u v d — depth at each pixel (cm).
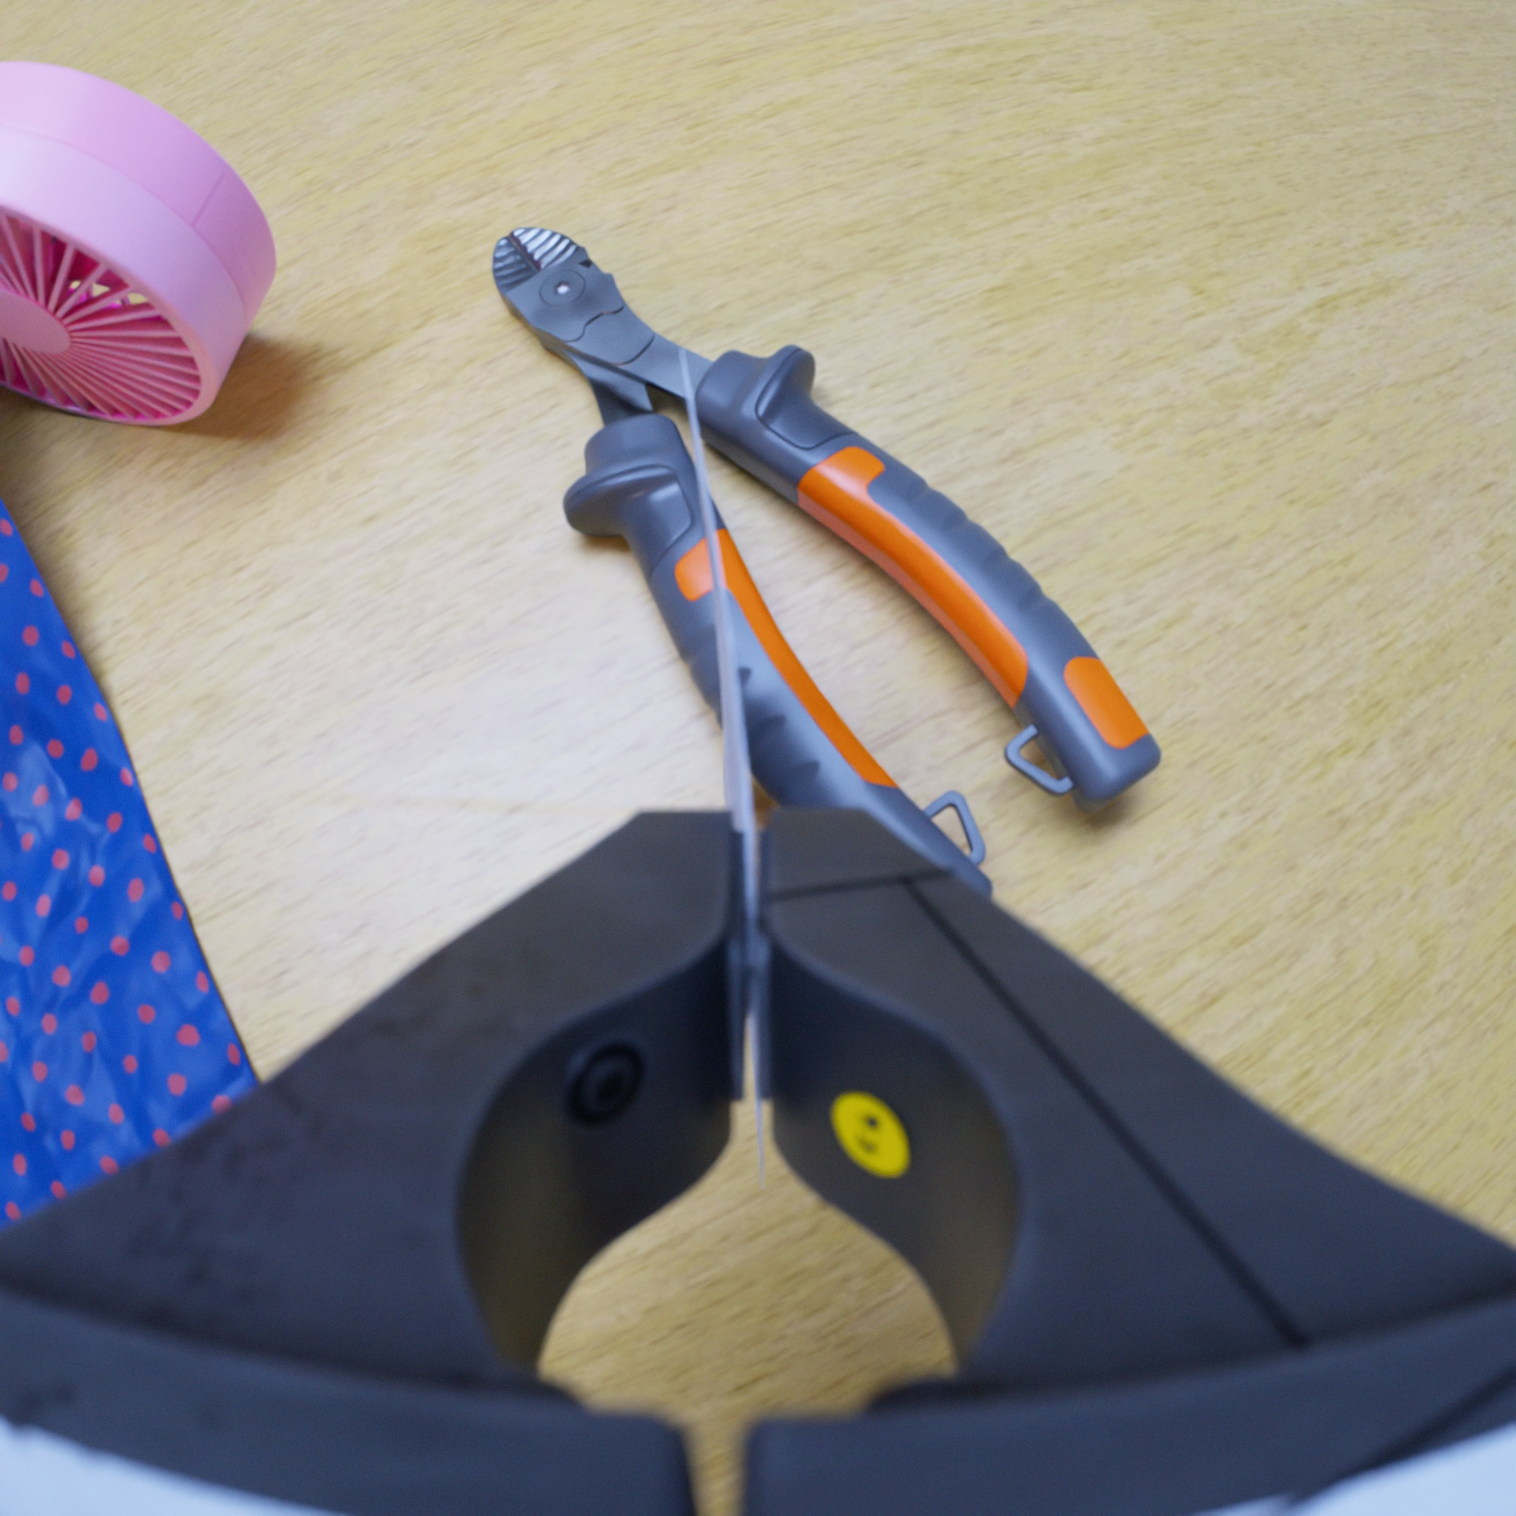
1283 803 22.7
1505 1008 22.0
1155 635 23.3
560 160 25.3
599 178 25.2
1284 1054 21.6
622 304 23.0
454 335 24.2
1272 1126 5.4
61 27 26.9
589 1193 7.2
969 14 27.2
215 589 22.8
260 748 22.1
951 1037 6.4
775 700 20.1
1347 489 24.4
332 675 22.5
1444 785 23.0
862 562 23.4
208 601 22.7
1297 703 23.2
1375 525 24.2
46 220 14.3
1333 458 24.5
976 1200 6.2
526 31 26.4
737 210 25.1
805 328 24.5
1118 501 23.9
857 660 22.9
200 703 22.3
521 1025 6.5
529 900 8.0
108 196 15.1
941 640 23.1
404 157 25.3
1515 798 23.0
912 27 26.9
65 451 23.4
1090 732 19.8
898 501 21.1
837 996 7.0
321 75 26.0
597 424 23.8
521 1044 6.4
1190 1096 5.7
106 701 22.2
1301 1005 21.9
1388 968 22.1
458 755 22.3
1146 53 27.3
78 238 14.9
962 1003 6.7
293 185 25.1
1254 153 26.6
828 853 8.7
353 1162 5.3
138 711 22.2
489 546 23.2
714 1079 7.9
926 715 22.8
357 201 25.0
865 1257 20.6
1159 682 23.1
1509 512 24.6
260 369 23.9
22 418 23.5
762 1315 20.3
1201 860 22.4
